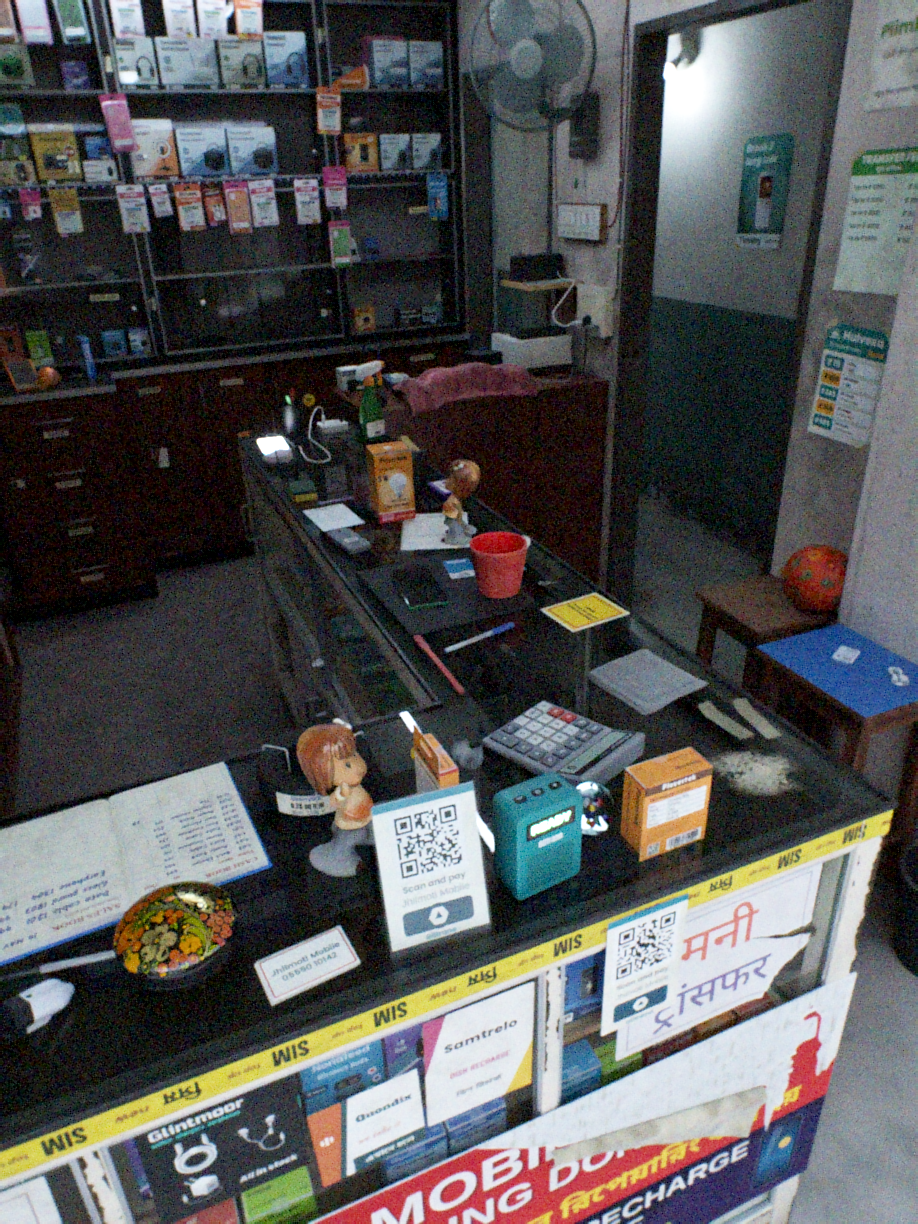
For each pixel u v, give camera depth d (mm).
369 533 1892
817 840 1014
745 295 3754
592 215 2907
